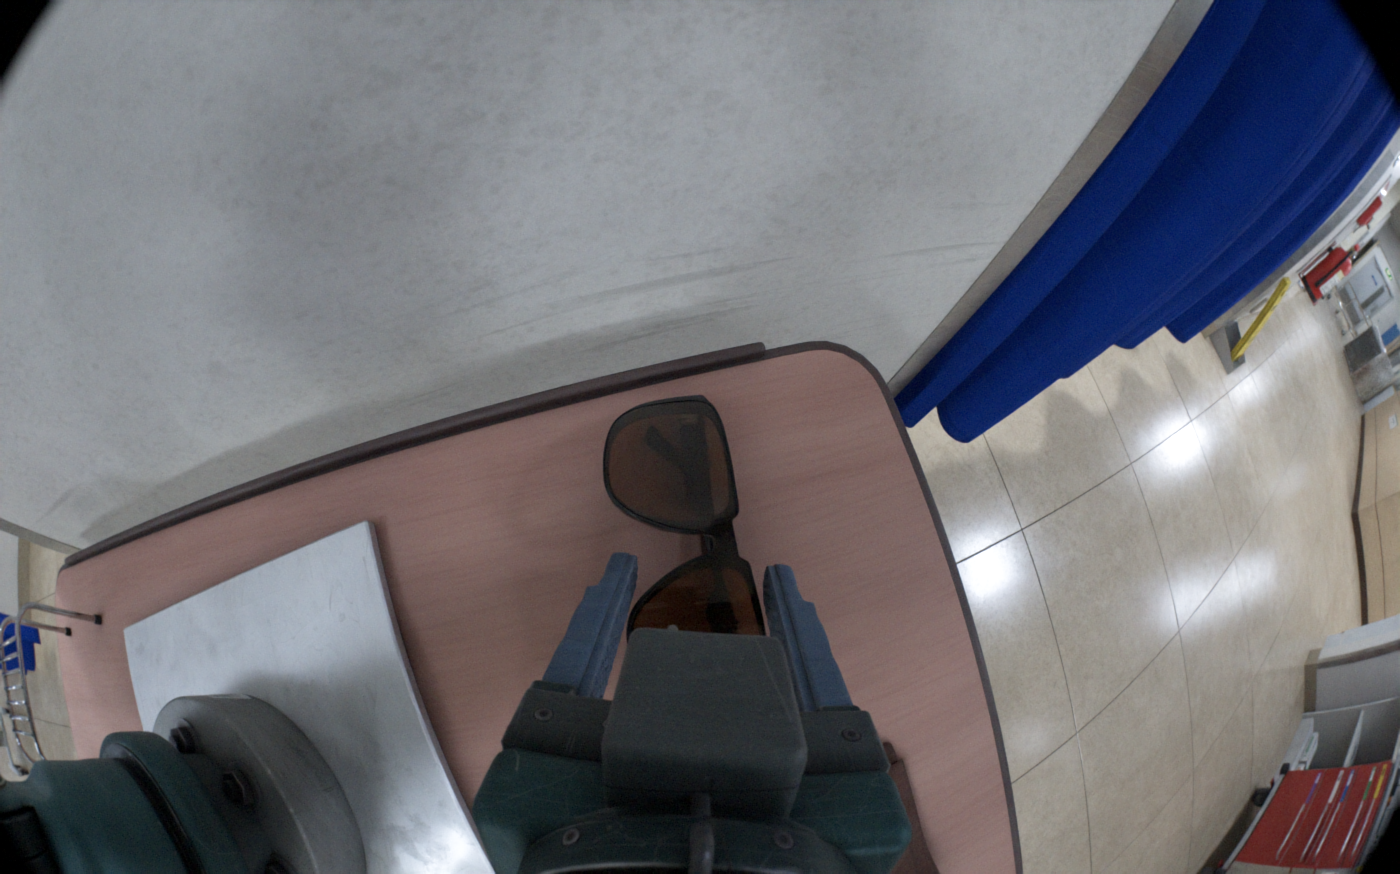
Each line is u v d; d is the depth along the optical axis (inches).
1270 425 52.13
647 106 6.35
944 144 8.43
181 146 3.06
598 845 2.14
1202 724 33.32
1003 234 12.47
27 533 5.23
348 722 7.04
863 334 16.86
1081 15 4.66
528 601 8.61
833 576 9.15
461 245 7.75
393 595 8.38
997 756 7.95
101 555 7.22
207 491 10.84
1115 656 36.93
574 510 9.25
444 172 6.17
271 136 4.00
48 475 5.02
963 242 12.49
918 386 24.23
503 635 8.36
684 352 14.35
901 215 10.68
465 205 6.96
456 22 3.98
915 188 9.76
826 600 8.98
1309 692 30.78
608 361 13.45
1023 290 19.51
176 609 7.05
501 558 8.84
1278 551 42.63
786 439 10.02
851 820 2.67
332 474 9.06
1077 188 10.42
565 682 4.64
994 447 43.79
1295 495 47.41
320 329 7.93
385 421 12.06
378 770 6.80
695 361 10.13
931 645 8.76
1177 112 7.92
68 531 7.34
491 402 13.32
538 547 8.97
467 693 7.92
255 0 2.11
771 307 13.37
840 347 10.93
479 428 9.67
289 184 4.87
